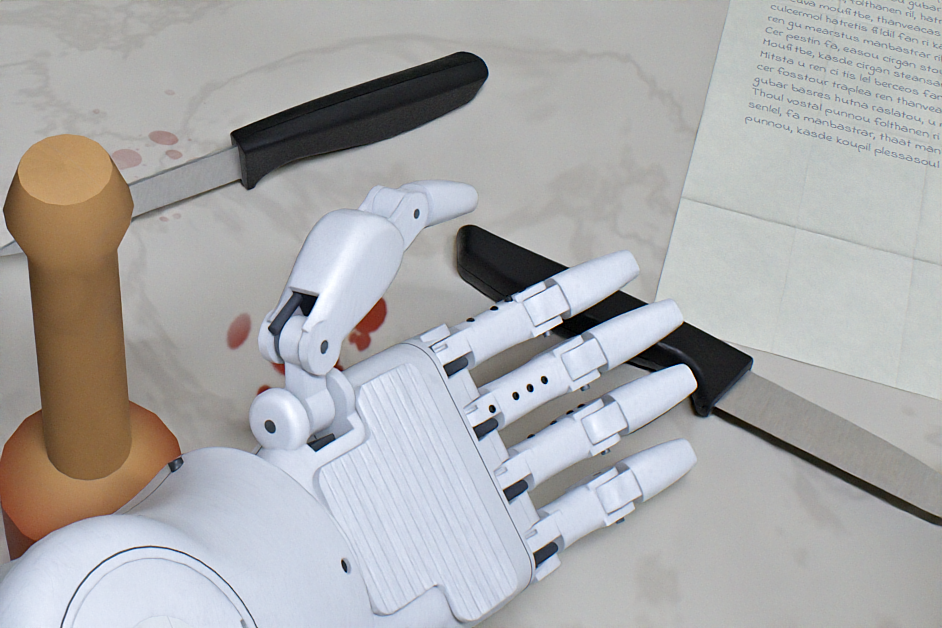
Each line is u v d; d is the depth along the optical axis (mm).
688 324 634
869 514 598
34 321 516
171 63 754
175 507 445
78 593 397
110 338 513
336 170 711
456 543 515
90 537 408
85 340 508
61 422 537
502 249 659
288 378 510
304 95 739
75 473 553
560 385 577
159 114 735
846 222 682
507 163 710
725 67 740
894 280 663
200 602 415
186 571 416
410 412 526
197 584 416
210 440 629
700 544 593
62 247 474
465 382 559
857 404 628
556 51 751
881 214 684
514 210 694
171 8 777
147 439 571
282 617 429
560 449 568
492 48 753
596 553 593
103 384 524
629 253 598
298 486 467
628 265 596
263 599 427
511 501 548
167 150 721
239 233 691
